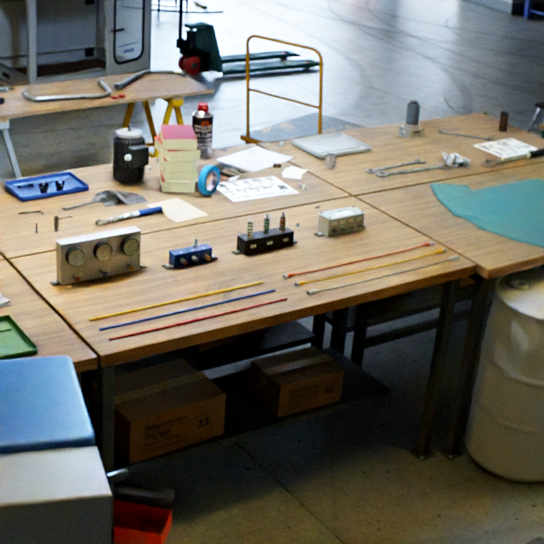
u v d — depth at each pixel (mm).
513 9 13325
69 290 3451
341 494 3841
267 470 3985
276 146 4886
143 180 4421
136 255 3580
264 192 4320
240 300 3408
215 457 4064
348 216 3907
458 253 3800
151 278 3547
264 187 4374
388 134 5122
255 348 4481
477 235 3955
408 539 3586
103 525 1717
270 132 7278
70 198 4214
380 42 11140
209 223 4002
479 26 12375
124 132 4337
